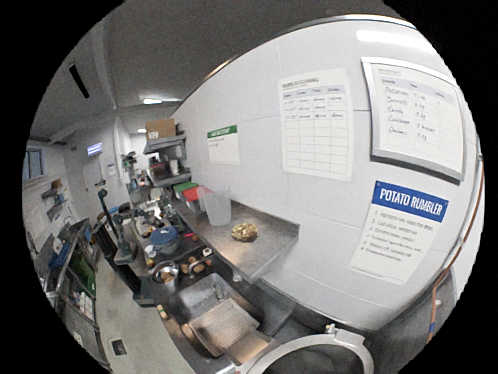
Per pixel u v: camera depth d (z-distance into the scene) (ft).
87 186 6.256
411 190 0.575
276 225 1.694
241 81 1.389
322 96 0.881
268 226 1.707
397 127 0.530
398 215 0.692
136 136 18.284
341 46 0.528
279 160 1.427
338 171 1.022
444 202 0.314
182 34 2.269
